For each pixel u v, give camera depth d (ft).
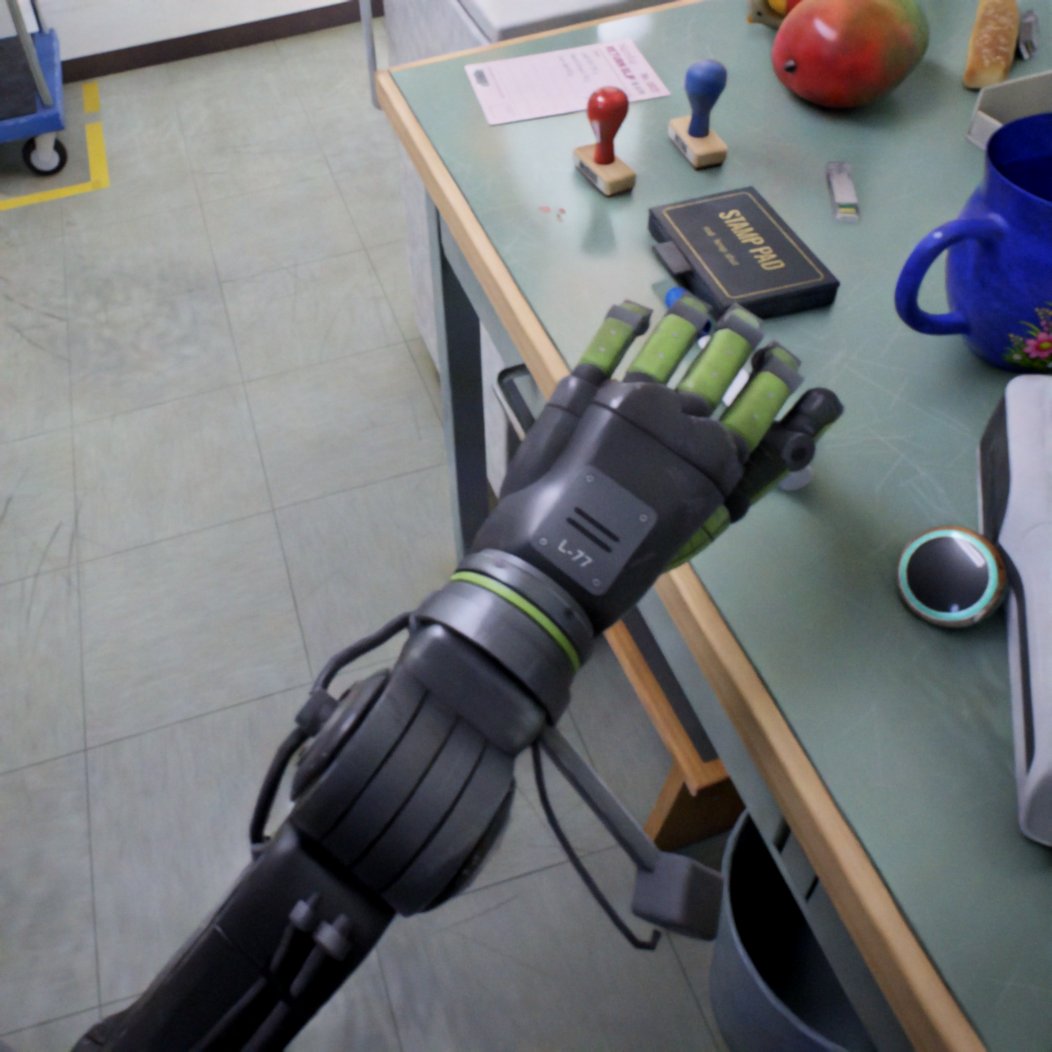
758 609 1.561
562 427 1.336
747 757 1.788
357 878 1.191
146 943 3.732
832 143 2.459
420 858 1.094
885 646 1.495
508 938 3.618
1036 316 1.697
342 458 5.371
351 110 8.128
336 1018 3.489
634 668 3.487
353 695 1.195
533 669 1.188
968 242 1.757
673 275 2.083
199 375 5.982
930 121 2.483
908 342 1.943
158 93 8.693
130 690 4.504
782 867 1.780
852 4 2.395
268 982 1.149
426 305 5.410
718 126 2.569
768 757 1.429
